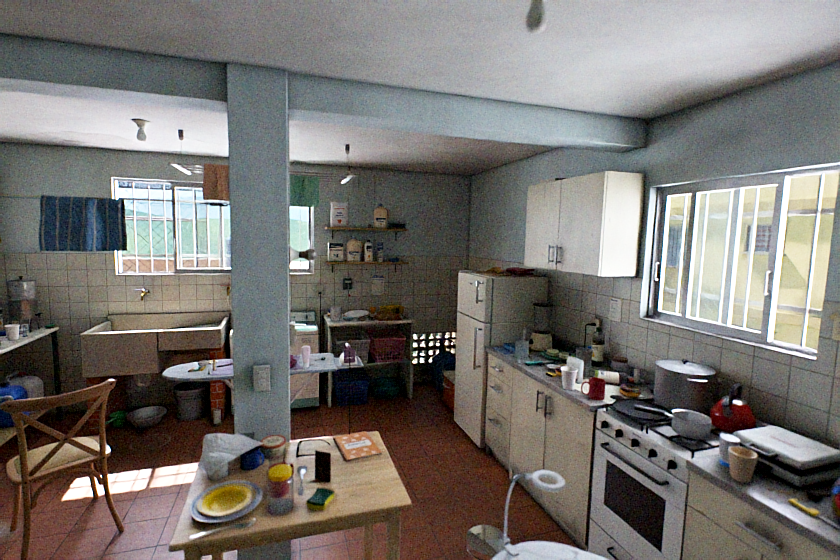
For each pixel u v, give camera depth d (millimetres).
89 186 3788
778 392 1859
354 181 4494
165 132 3103
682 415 1887
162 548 2278
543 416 2574
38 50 1616
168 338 3568
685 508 1676
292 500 1547
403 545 2340
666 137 2394
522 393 2800
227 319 4093
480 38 1532
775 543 1336
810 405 1746
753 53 1603
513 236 4002
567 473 2360
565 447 2374
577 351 2602
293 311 4438
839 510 1259
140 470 3014
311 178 3380
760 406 1930
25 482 2120
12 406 2021
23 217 3667
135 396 4071
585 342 3050
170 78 1756
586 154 3028
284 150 1896
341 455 1871
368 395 4522
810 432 1746
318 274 4477
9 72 1597
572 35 1494
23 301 3457
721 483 1499
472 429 3477
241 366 1936
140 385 3842
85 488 2790
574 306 3162
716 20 1372
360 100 1998
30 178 3654
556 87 2008
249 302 1917
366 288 4650
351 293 4605
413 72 1863
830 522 1268
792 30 1425
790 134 1809
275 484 1553
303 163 4319
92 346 3406
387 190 4611
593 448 2178
